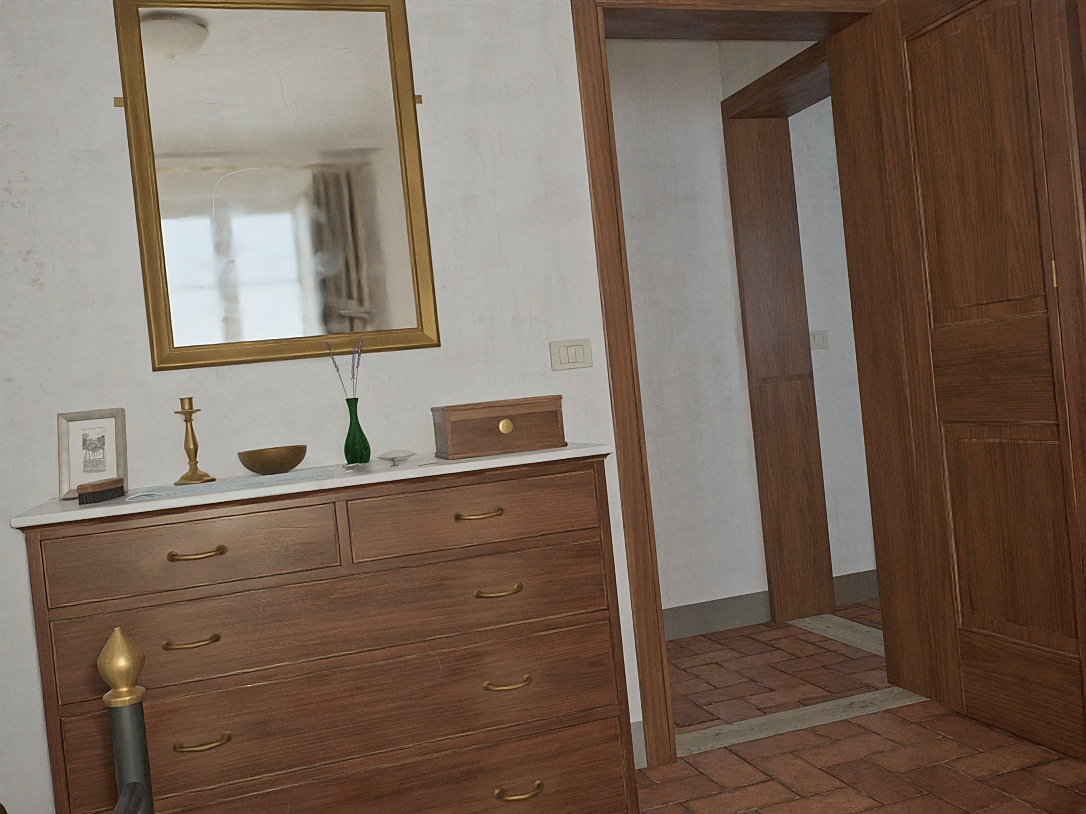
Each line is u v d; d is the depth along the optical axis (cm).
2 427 233.3
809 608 426.0
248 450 244.7
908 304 299.0
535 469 219.8
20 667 233.6
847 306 443.5
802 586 425.2
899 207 298.4
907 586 316.5
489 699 215.9
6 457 233.4
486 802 215.4
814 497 427.7
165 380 244.3
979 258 271.3
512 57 272.4
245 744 200.6
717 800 254.6
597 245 277.3
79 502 204.3
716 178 421.6
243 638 200.8
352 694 207.1
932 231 288.5
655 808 254.0
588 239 278.3
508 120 271.8
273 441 251.7
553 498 221.1
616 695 224.6
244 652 200.8
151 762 195.2
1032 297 256.5
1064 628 256.5
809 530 426.6
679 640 410.1
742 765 275.3
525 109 273.3
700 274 418.6
